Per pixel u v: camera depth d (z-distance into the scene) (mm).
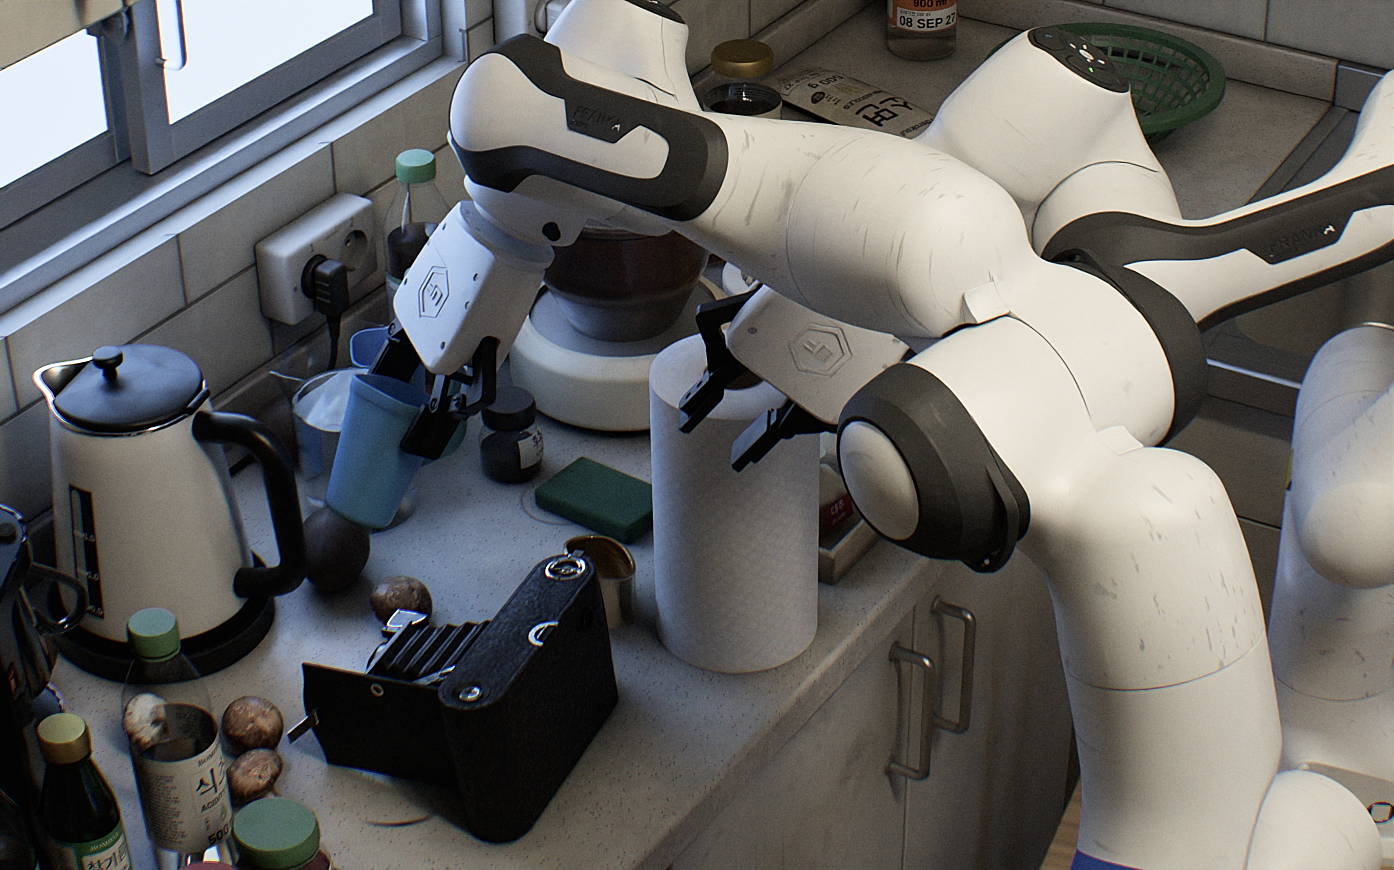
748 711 1776
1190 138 2647
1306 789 1353
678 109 1453
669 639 1837
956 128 1531
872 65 2821
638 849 1634
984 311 1313
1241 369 2215
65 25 1390
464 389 1718
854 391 1597
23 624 1572
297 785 1687
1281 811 1331
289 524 1777
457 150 1564
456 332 1684
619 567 1905
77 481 1751
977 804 2264
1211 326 1486
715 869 1784
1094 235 1466
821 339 1583
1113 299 1329
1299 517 1686
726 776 1717
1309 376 1819
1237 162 2593
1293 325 2489
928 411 1254
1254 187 2541
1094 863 1266
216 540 1796
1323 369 1804
